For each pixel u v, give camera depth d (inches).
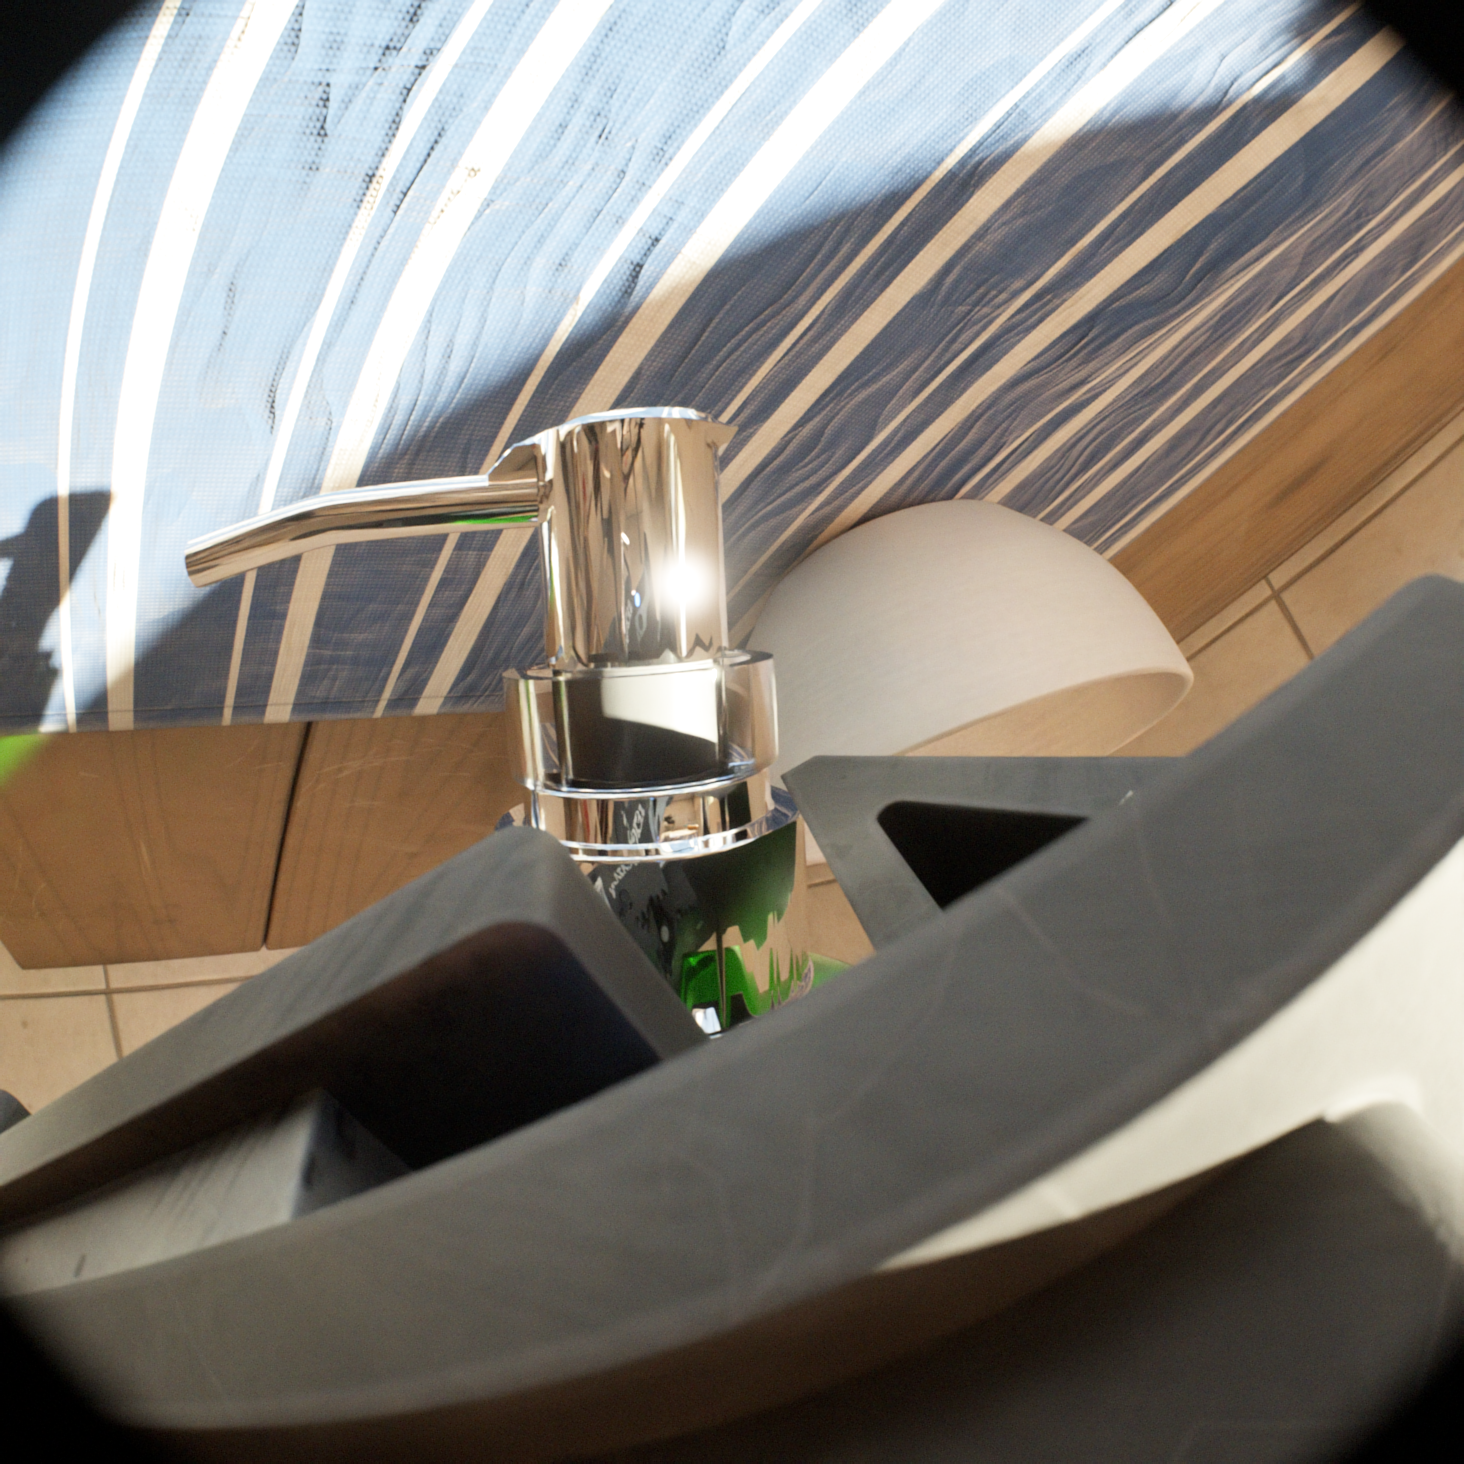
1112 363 8.35
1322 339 9.12
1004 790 2.53
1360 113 4.87
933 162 5.54
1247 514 13.88
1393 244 7.36
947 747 13.21
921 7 4.14
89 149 2.83
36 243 3.12
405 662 9.16
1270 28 4.28
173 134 3.13
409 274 5.01
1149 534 13.22
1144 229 6.61
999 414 8.91
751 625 11.38
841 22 4.17
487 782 12.81
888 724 7.94
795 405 7.81
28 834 8.65
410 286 5.11
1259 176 5.84
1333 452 12.67
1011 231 6.42
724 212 5.52
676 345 6.63
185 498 5.77
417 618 8.59
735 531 9.36
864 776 3.05
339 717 9.57
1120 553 13.51
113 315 3.99
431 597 8.38
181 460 5.42
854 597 8.66
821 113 4.89
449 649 9.30
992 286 7.03
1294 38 4.36
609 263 5.62
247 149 3.53
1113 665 7.82
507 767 12.61
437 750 11.35
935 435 8.95
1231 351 8.94
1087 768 2.39
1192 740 19.70
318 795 11.15
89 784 8.45
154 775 8.97
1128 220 6.50
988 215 6.19
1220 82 4.95
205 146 3.34
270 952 16.75
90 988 13.68
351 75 3.43
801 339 7.03
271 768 10.03
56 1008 12.89
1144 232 6.64
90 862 10.02
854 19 4.17
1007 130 5.34
